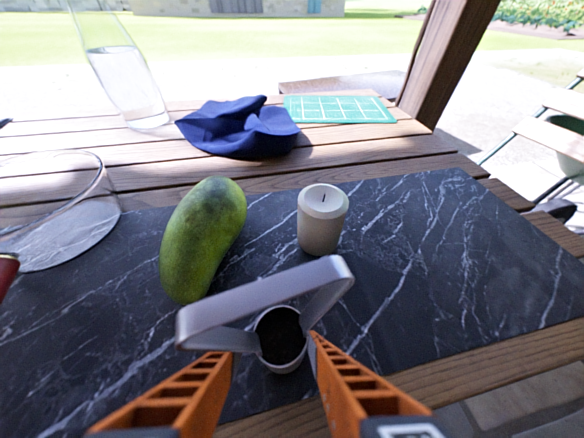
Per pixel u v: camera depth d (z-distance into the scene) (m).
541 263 0.227
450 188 0.313
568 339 0.178
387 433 0.050
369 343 0.173
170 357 0.165
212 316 0.076
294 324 0.180
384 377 0.159
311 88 1.497
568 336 0.179
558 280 0.214
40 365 0.161
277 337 0.176
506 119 2.235
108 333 0.176
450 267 0.223
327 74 3.378
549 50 5.108
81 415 0.142
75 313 0.187
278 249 0.236
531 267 0.224
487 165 1.625
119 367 0.160
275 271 0.217
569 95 0.543
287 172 0.342
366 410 0.065
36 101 2.431
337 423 0.073
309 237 0.207
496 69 3.736
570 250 0.240
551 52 4.809
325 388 0.091
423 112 0.830
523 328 0.183
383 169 0.346
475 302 0.198
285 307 0.152
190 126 0.380
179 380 0.078
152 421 0.059
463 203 0.291
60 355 0.165
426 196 0.300
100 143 0.394
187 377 0.080
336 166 0.355
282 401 0.148
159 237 0.245
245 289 0.082
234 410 0.145
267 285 0.083
